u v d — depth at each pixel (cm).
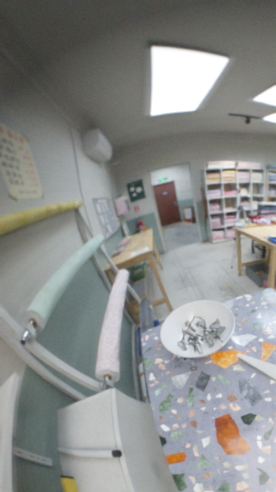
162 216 551.5
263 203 215.5
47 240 35.2
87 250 61.4
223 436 38.1
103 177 97.5
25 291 25.2
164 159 168.9
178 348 52.1
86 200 71.6
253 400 44.2
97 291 101.0
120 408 40.8
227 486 29.8
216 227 313.9
